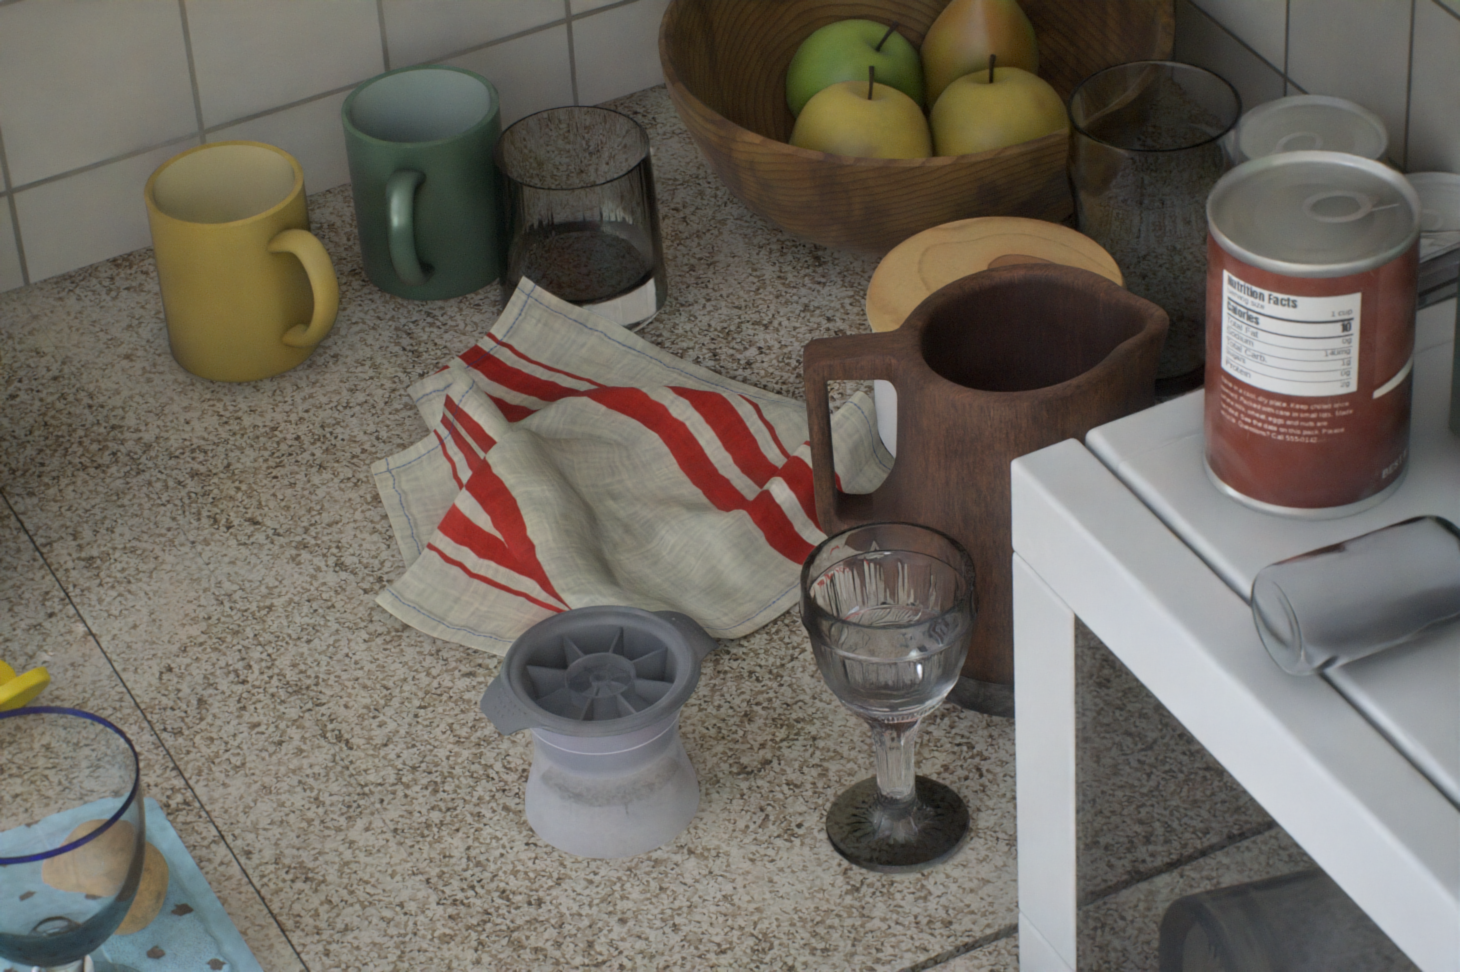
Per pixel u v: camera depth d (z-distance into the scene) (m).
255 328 2.076
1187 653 1.440
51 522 2.013
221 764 1.859
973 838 1.789
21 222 2.160
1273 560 1.464
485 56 2.241
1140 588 1.460
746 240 2.175
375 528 1.993
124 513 2.015
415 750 1.859
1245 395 1.460
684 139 2.258
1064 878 1.605
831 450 1.820
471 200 2.116
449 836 1.811
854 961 1.732
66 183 2.161
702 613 1.922
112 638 1.937
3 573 1.982
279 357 2.092
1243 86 2.206
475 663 1.906
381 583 1.958
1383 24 2.056
